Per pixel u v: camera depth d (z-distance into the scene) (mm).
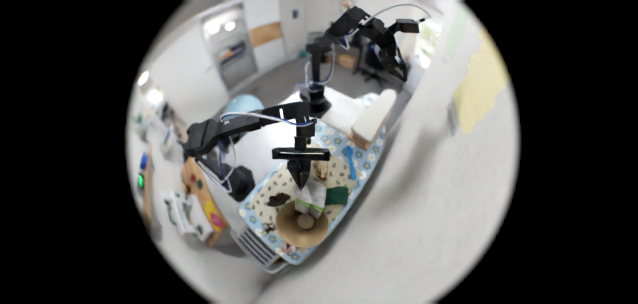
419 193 145
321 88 672
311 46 366
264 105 1945
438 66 234
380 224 196
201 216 351
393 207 201
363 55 2442
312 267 260
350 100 683
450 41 111
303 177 306
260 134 694
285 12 1671
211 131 208
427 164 168
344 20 160
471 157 57
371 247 151
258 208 391
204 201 451
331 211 401
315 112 771
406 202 167
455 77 119
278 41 2301
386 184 338
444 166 112
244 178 511
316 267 240
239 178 468
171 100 741
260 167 586
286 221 343
